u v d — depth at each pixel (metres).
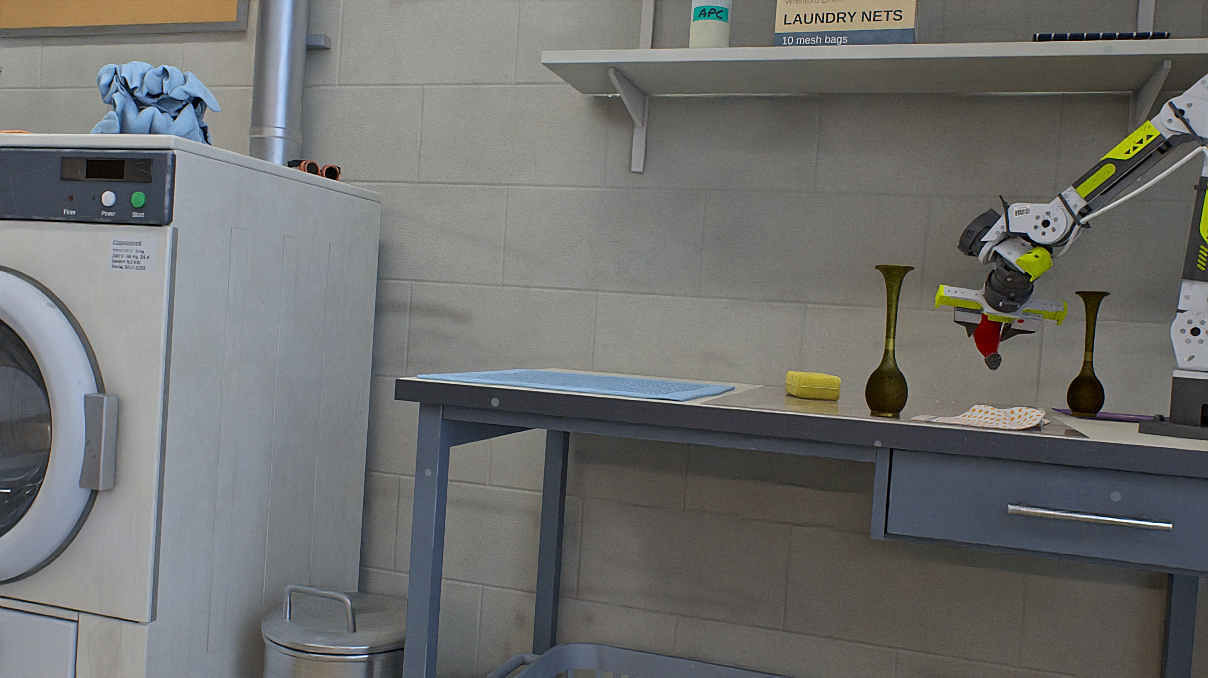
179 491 1.540
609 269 1.964
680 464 1.923
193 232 1.529
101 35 2.332
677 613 1.925
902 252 1.799
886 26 1.594
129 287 1.500
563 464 1.931
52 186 1.536
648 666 1.666
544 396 1.337
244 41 2.214
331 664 1.546
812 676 1.849
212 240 1.571
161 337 1.484
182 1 2.244
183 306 1.520
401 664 1.594
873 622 1.816
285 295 1.759
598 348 1.971
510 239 2.026
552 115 1.999
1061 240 1.404
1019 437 1.161
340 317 1.932
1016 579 1.744
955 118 1.772
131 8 2.286
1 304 1.513
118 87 1.568
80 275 1.528
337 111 2.145
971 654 1.766
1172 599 1.611
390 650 1.572
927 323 1.787
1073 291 1.716
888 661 1.809
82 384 1.491
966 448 1.178
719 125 1.898
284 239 1.746
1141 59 1.490
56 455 1.482
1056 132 1.723
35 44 2.391
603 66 1.738
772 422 1.246
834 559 1.836
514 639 2.027
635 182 1.948
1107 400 1.700
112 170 1.499
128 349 1.501
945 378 1.778
